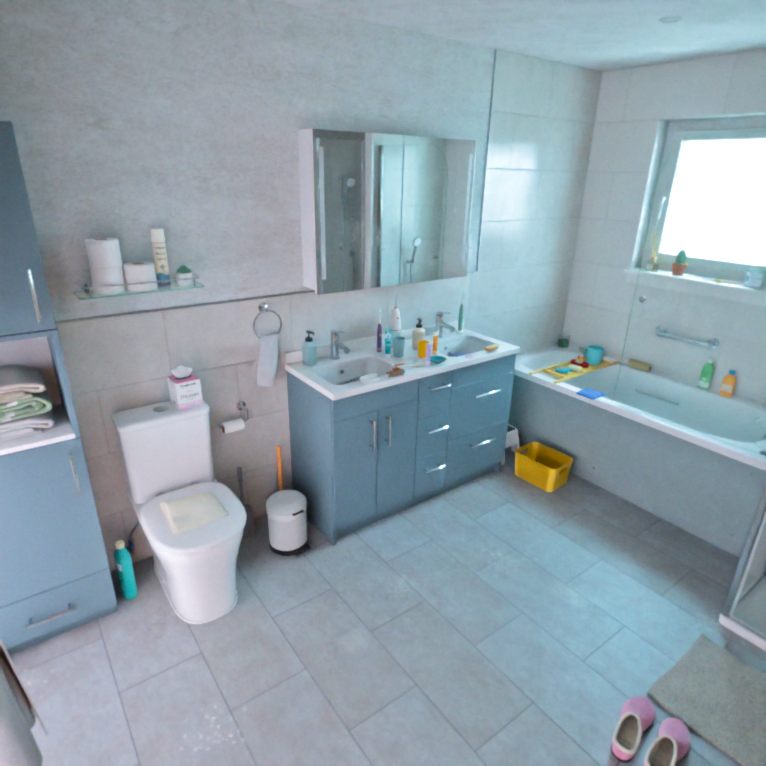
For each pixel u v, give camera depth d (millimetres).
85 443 2231
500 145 3091
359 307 2854
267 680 1967
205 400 2492
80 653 2059
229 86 2137
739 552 2655
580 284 3858
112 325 2149
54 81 1807
